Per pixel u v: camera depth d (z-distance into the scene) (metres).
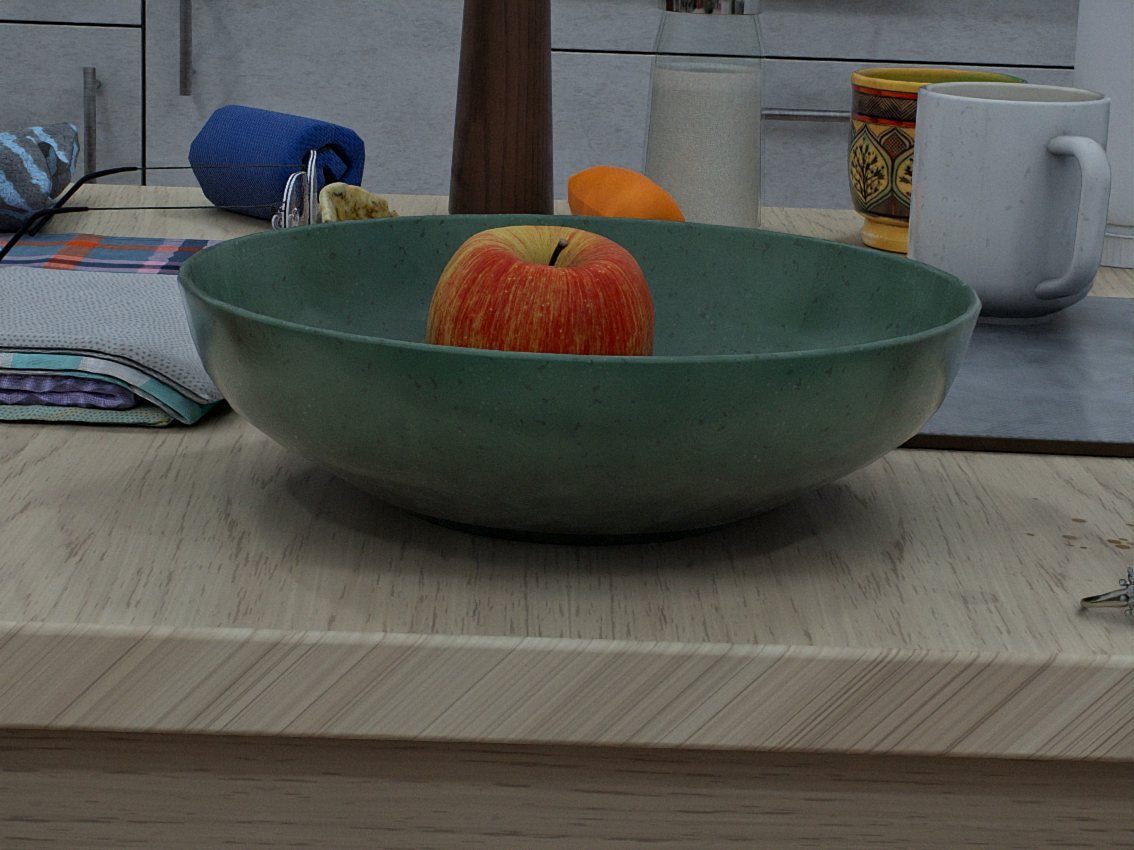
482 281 0.827
